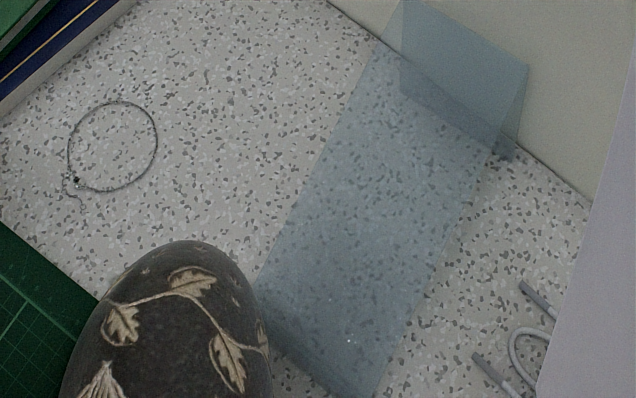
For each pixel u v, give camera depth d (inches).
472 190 17.28
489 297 16.02
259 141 18.10
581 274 11.93
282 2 20.22
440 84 18.90
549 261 16.37
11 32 19.12
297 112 18.47
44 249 16.89
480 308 15.91
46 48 19.11
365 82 18.85
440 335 15.66
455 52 17.94
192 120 18.46
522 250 16.52
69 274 16.57
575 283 12.26
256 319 13.14
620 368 10.19
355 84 18.83
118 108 18.71
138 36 19.82
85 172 17.84
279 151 17.95
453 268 16.37
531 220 16.87
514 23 16.19
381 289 16.19
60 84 19.15
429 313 15.90
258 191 17.44
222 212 17.21
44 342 15.67
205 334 12.03
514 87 17.16
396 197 17.26
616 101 15.28
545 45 15.89
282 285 16.31
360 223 16.97
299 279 16.36
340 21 19.84
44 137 18.37
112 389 11.41
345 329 15.79
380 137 18.05
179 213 17.23
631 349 9.78
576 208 16.98
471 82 18.07
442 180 17.43
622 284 10.13
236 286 13.11
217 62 19.30
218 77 19.07
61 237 17.02
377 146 17.93
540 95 16.71
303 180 17.55
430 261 16.47
